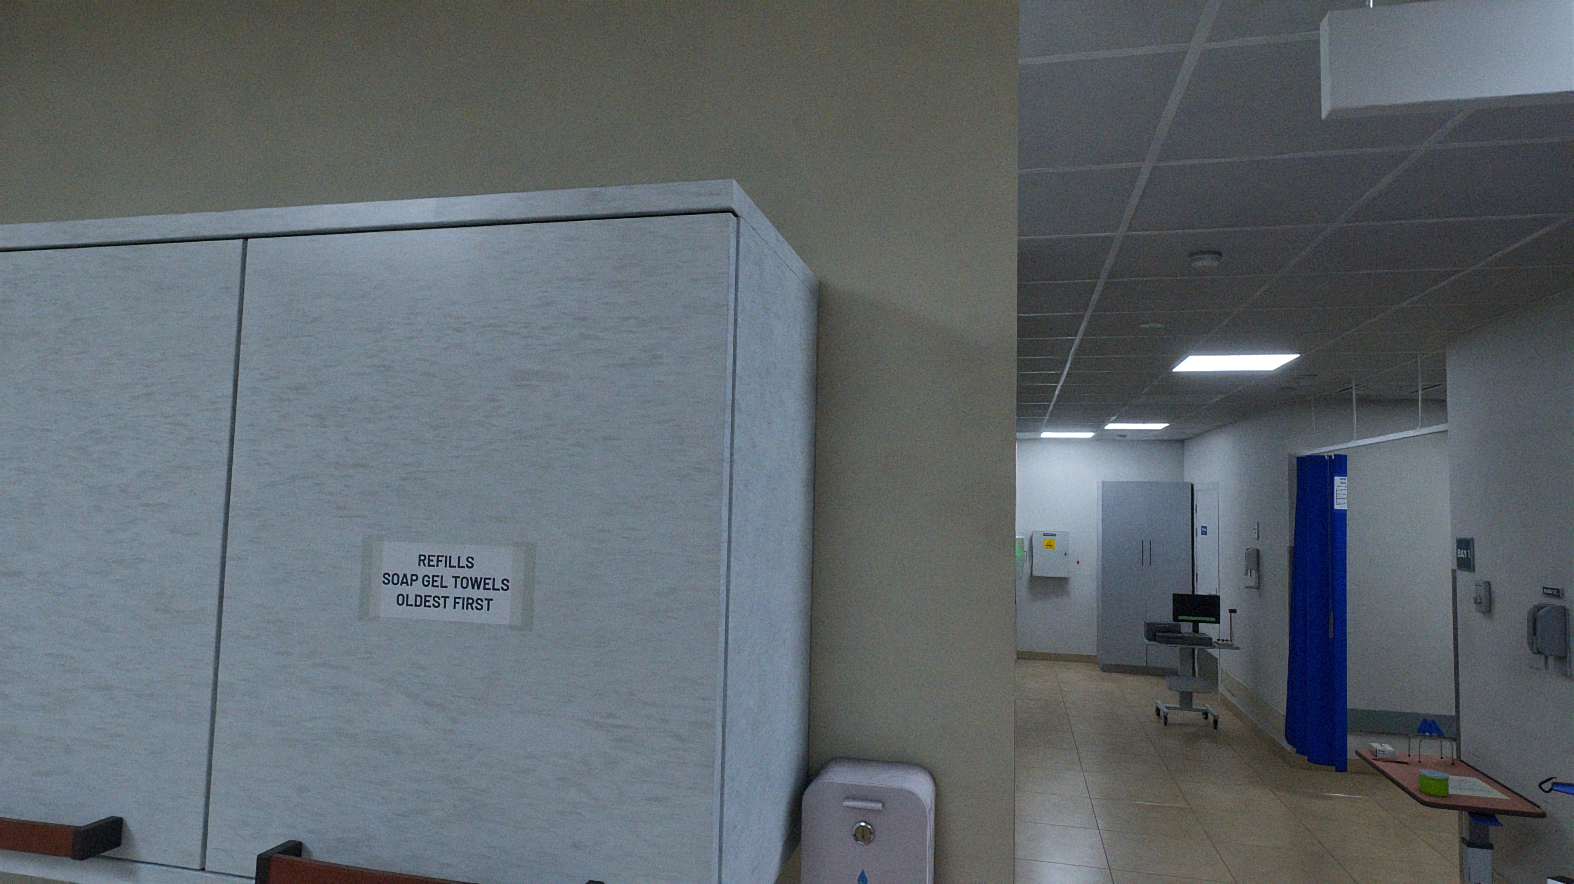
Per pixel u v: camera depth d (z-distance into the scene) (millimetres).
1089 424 9278
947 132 1078
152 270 903
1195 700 9004
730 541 761
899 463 1062
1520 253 2958
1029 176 2379
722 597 746
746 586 805
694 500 751
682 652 743
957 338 1057
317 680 823
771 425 885
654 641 750
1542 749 3554
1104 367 5540
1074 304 3854
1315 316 3971
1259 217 2663
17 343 938
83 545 898
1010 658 1017
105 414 904
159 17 1380
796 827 1002
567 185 1193
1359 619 6671
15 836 841
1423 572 6596
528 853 762
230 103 1335
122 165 1375
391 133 1265
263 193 1309
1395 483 6682
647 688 748
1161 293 3622
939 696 1032
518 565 784
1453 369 4291
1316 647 6124
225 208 1323
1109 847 5025
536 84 1215
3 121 1440
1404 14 1317
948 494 1046
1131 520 10474
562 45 1211
